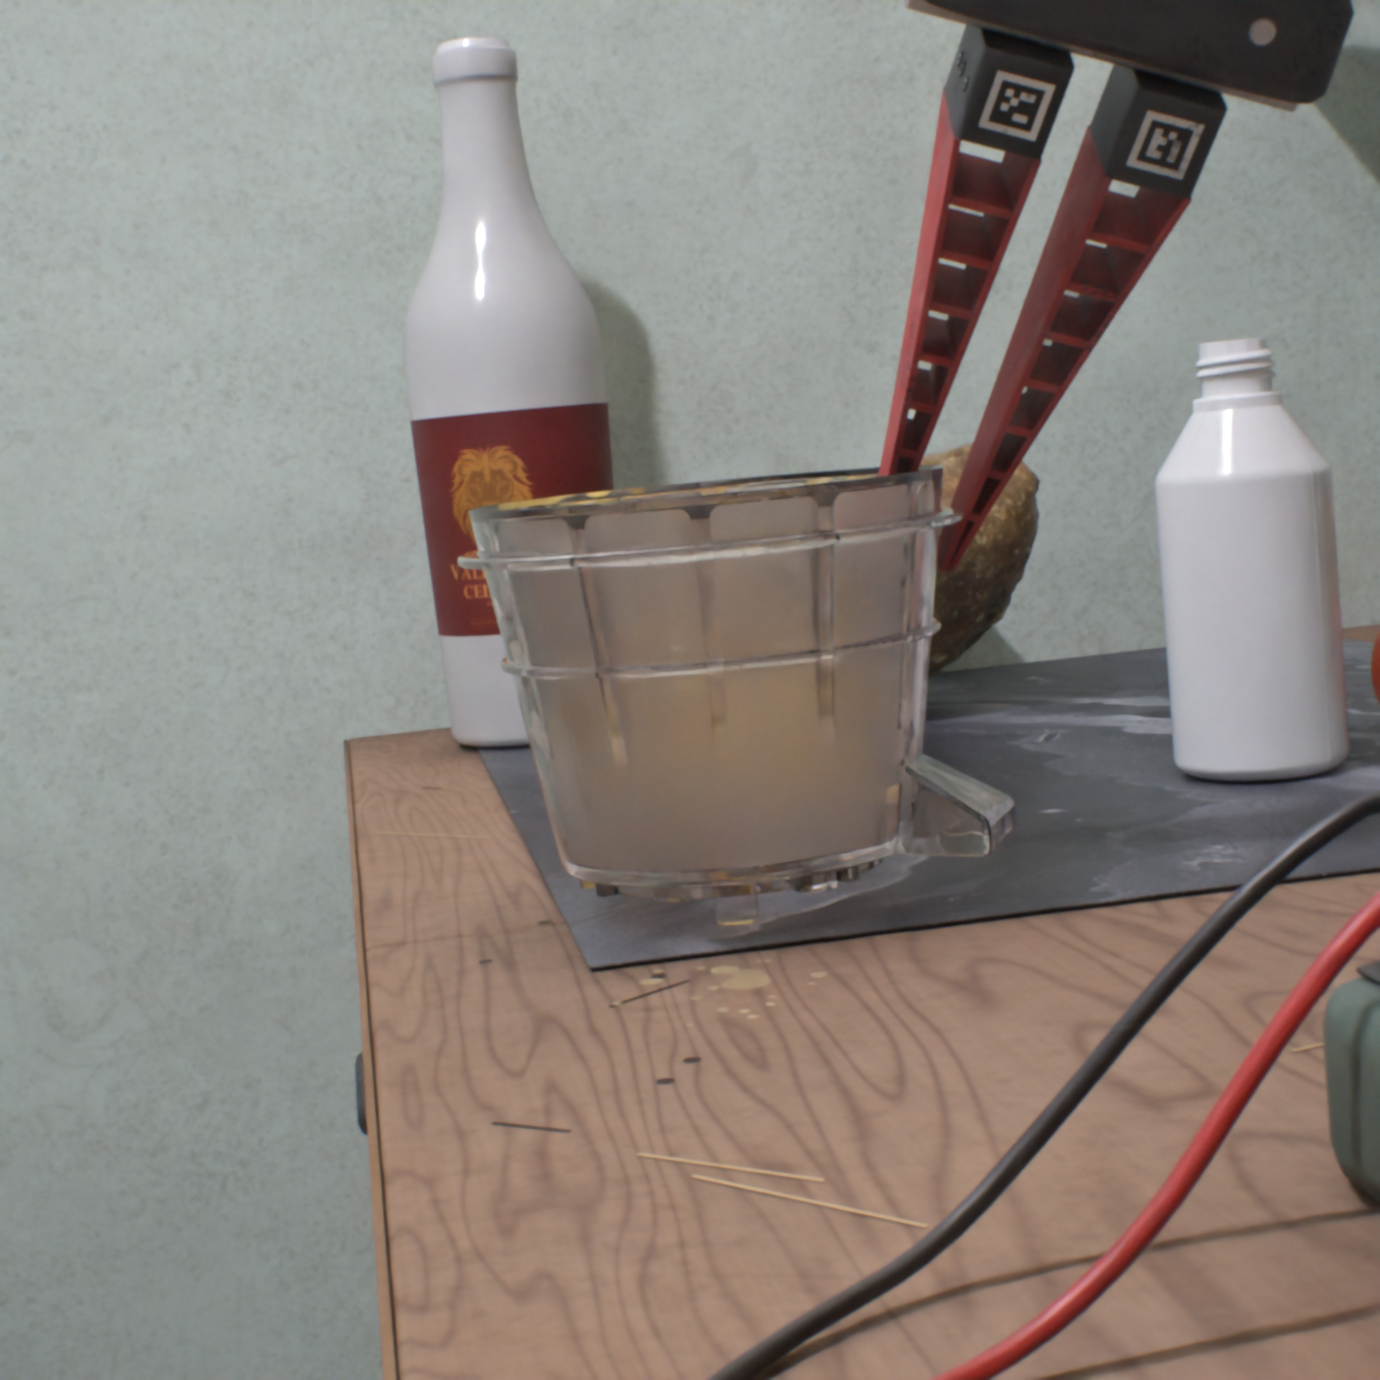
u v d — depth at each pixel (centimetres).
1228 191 108.1
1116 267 56.1
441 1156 41.6
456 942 59.3
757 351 105.4
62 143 99.9
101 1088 104.0
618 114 103.4
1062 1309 29.6
